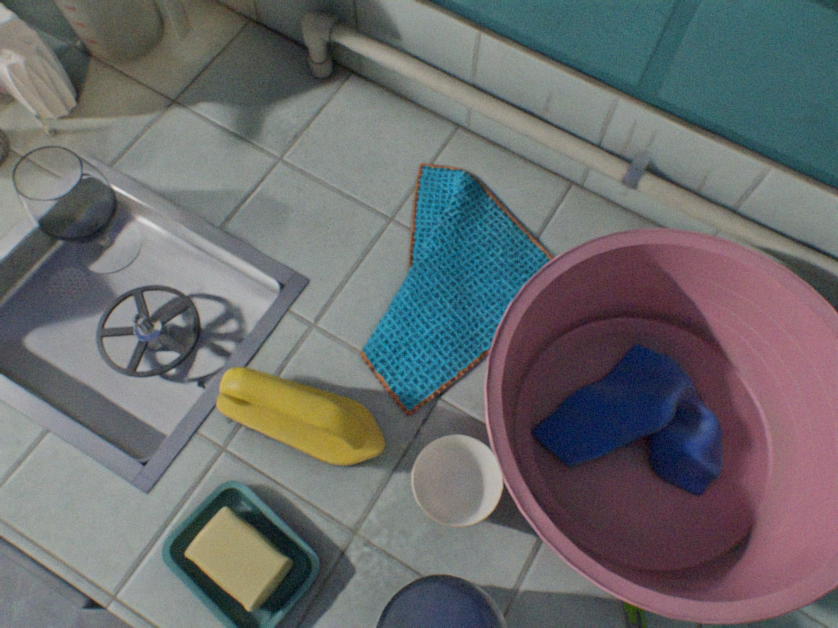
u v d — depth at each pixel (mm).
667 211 754
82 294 770
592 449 657
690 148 664
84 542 633
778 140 620
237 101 828
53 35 857
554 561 637
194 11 880
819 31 524
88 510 643
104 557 628
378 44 752
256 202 775
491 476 628
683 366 711
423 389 693
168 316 733
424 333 711
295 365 703
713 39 573
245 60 853
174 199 774
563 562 637
